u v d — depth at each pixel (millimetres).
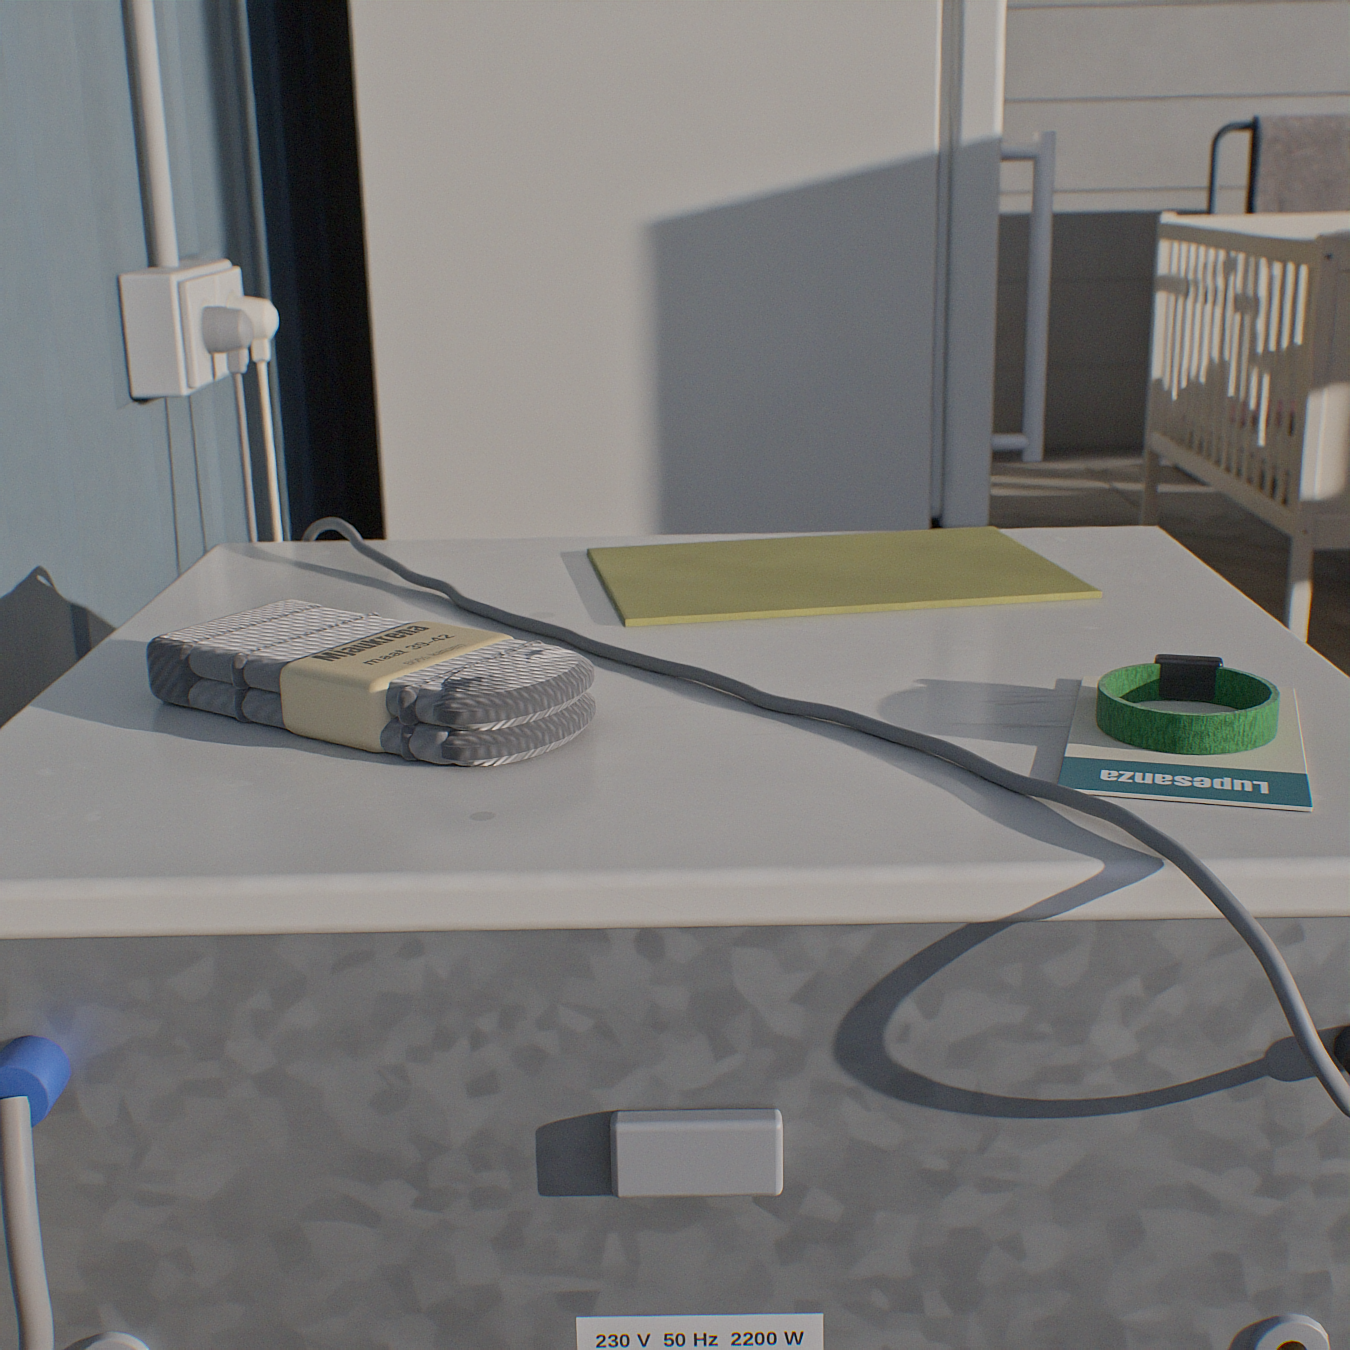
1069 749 700
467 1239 638
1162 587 962
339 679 718
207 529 1623
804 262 1816
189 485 1567
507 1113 624
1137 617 902
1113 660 828
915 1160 629
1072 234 6306
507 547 1092
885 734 719
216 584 1011
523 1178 631
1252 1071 619
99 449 1312
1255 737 694
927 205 1800
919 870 596
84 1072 620
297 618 812
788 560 1025
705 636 883
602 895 596
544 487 1882
